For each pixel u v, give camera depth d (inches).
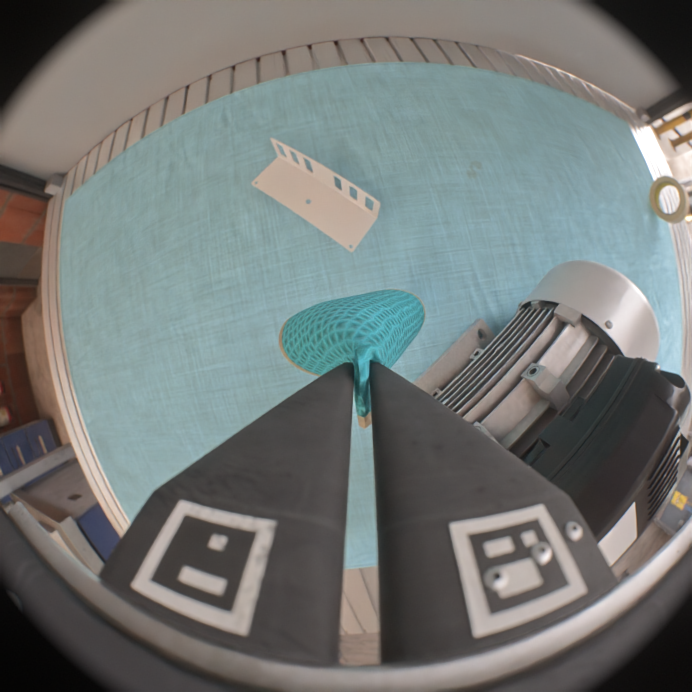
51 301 12.04
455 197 11.14
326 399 2.81
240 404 12.45
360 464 12.71
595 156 10.18
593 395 4.33
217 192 11.24
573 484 3.32
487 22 6.57
